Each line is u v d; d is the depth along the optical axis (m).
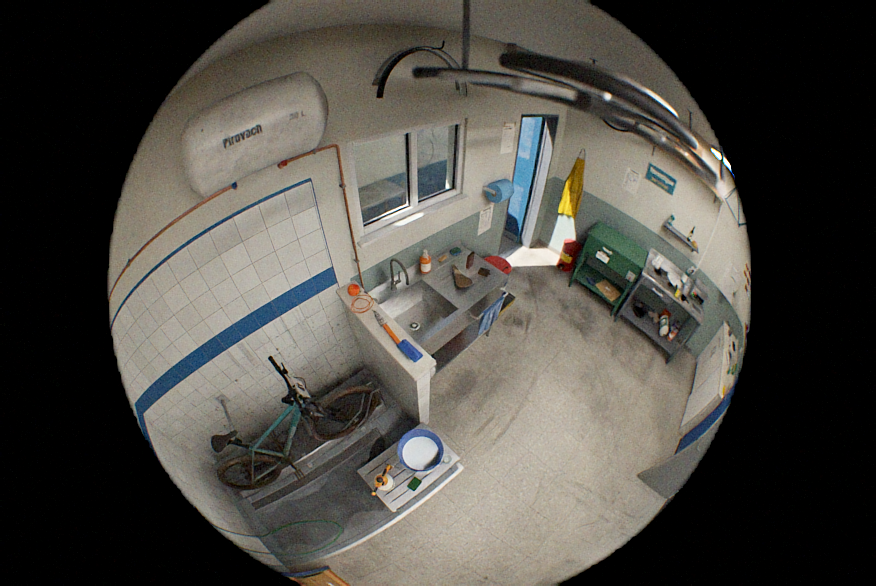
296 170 1.209
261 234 1.246
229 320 1.324
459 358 2.774
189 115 0.601
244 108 0.606
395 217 1.925
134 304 0.721
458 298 2.153
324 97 0.807
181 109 0.532
